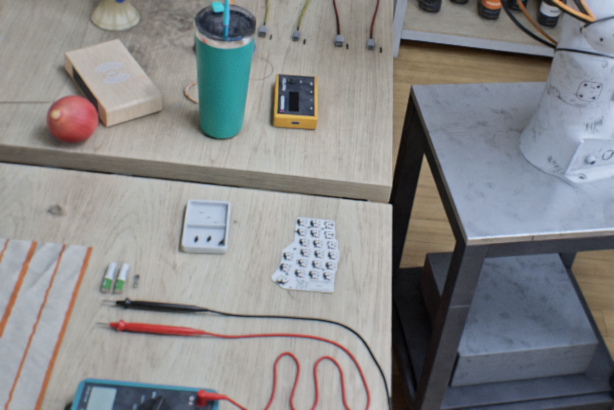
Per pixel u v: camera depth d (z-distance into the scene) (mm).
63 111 1418
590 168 1702
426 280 2063
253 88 1631
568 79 1597
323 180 1492
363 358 1246
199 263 1328
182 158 1479
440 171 1674
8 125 1481
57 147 1460
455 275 1613
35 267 1282
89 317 1235
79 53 1579
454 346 1729
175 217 1386
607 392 1986
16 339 1195
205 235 1362
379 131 1592
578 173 1691
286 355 1233
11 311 1225
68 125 1422
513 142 1746
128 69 1565
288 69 1684
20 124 1486
